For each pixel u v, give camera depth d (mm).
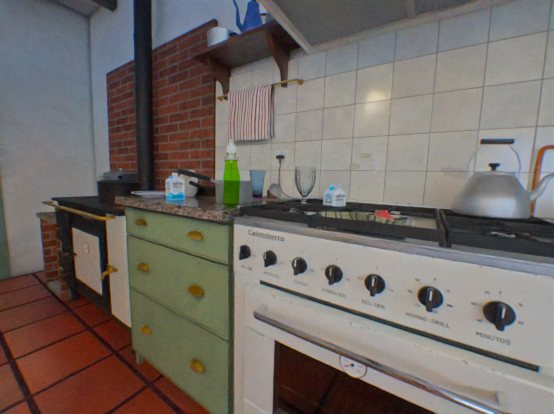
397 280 488
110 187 1418
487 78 816
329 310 557
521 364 393
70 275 1556
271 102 1295
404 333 477
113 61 2264
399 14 867
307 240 594
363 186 1077
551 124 741
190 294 894
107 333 1463
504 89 795
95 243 1316
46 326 1500
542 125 752
